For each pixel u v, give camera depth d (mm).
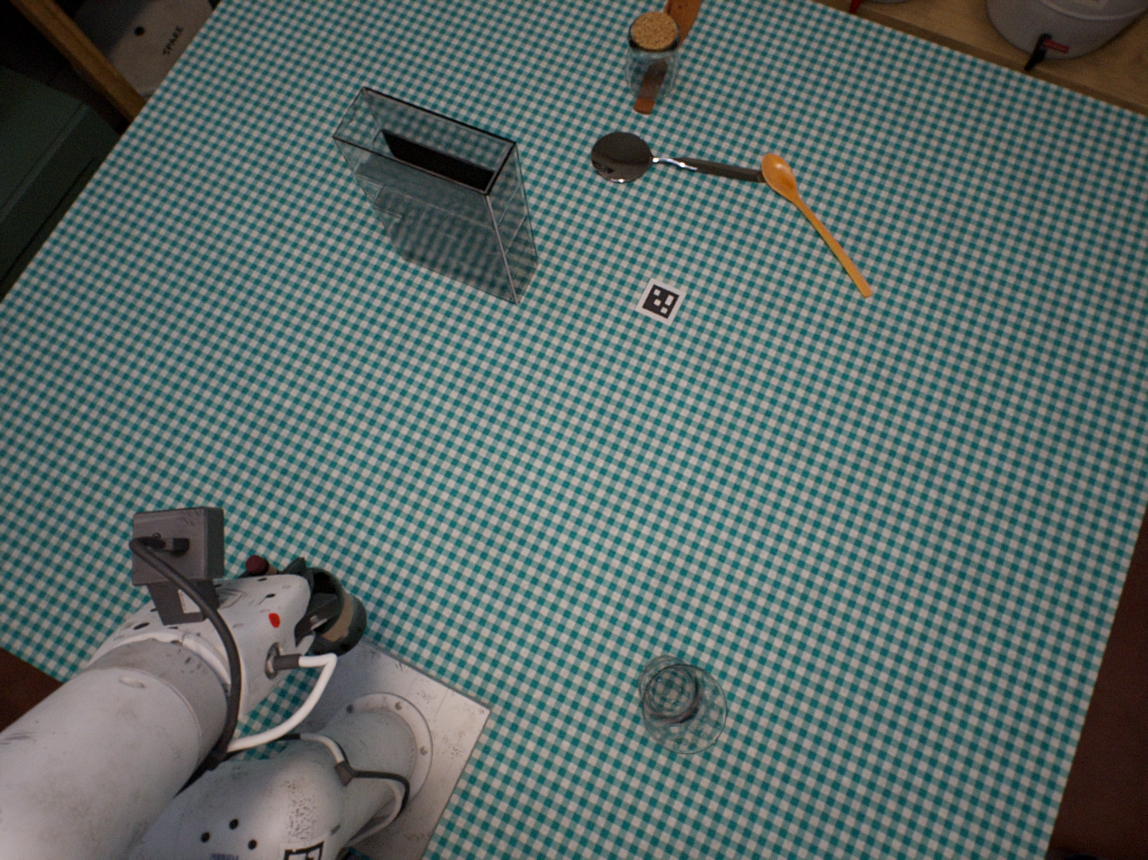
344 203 941
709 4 1002
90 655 803
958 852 721
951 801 733
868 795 737
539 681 778
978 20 1402
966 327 865
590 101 968
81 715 286
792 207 915
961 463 822
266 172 958
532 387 865
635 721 764
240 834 448
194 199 951
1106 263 879
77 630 810
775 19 992
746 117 952
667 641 784
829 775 743
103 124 1399
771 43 981
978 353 856
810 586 793
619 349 874
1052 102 941
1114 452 819
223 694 355
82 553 833
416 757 735
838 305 878
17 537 841
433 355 881
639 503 824
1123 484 809
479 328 888
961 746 746
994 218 901
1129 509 802
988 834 724
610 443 844
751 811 737
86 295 920
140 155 972
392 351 884
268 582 447
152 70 1563
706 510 819
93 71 1274
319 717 759
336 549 823
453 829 743
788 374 858
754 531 811
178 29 1589
